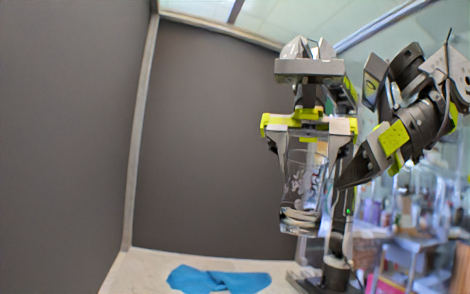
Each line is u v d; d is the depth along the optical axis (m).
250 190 0.958
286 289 0.737
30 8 0.155
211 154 0.916
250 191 0.958
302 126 0.430
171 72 0.873
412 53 0.266
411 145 0.272
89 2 0.289
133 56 0.656
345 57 3.027
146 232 0.854
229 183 0.935
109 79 0.463
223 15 2.727
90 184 0.419
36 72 0.192
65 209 0.307
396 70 0.289
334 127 0.391
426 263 1.212
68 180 0.313
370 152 0.253
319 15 2.344
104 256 0.556
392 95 0.330
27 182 0.198
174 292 0.607
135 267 0.690
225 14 2.700
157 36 0.856
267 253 0.981
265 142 0.973
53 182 0.263
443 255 1.237
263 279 0.760
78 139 0.339
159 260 0.787
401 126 0.227
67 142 0.298
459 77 0.230
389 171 0.307
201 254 0.909
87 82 0.344
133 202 0.831
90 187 0.421
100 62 0.390
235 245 0.944
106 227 0.566
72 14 0.247
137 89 0.802
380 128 0.249
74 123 0.315
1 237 0.149
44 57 0.203
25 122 0.185
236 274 0.796
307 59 0.378
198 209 0.905
